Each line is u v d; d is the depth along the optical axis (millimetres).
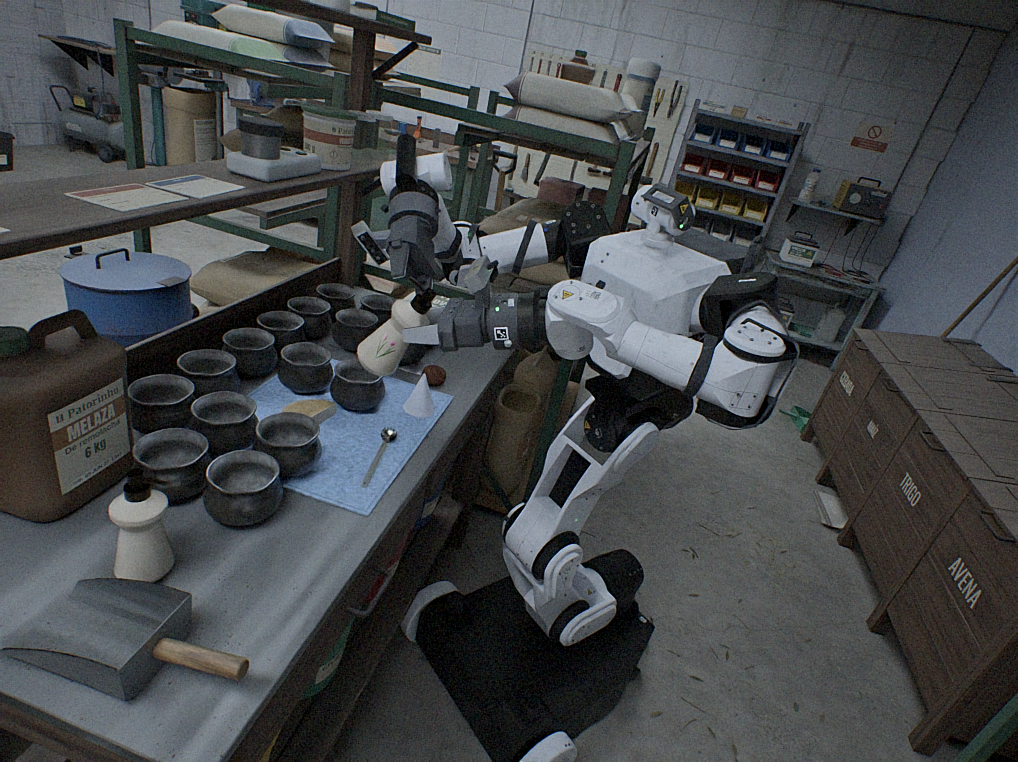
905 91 4250
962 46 4071
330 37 2474
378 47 2628
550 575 1370
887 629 2230
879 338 3101
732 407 801
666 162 4849
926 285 4022
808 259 4455
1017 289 3084
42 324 839
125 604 786
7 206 783
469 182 4730
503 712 1469
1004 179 3511
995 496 1851
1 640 728
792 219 4768
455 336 906
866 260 4744
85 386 863
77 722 665
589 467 1336
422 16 4910
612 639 1769
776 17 4279
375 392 1286
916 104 4262
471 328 900
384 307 1729
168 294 1686
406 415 1335
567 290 875
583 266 1319
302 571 905
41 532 876
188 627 770
